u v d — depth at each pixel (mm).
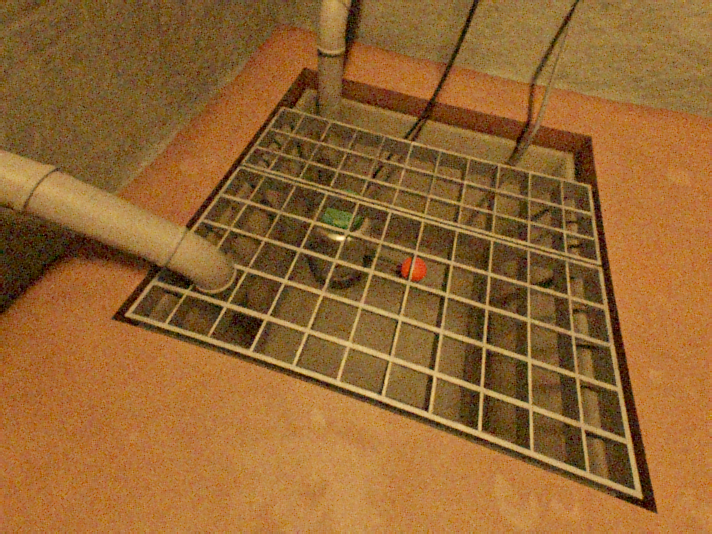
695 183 486
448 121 575
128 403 277
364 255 723
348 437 275
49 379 282
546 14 529
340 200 429
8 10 265
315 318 345
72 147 336
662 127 555
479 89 581
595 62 560
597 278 392
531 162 574
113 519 239
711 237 432
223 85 522
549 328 349
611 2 499
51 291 323
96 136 356
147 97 403
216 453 263
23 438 260
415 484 263
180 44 429
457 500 260
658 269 398
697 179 491
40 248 332
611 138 531
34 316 309
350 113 598
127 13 353
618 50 541
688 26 500
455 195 685
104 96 353
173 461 258
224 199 413
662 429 302
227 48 517
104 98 353
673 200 464
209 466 258
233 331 565
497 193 456
